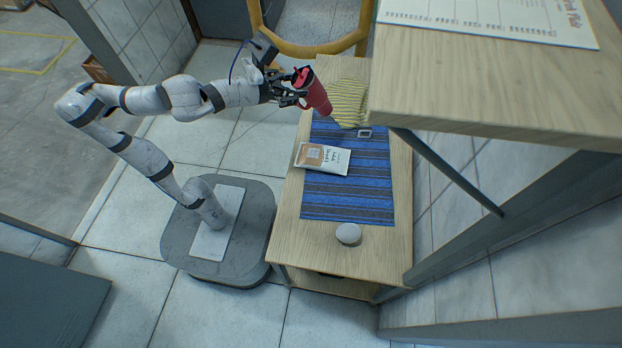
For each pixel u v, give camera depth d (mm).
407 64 266
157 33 1933
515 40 278
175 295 1400
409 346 1258
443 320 629
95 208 1659
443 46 277
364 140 1074
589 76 250
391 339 1184
